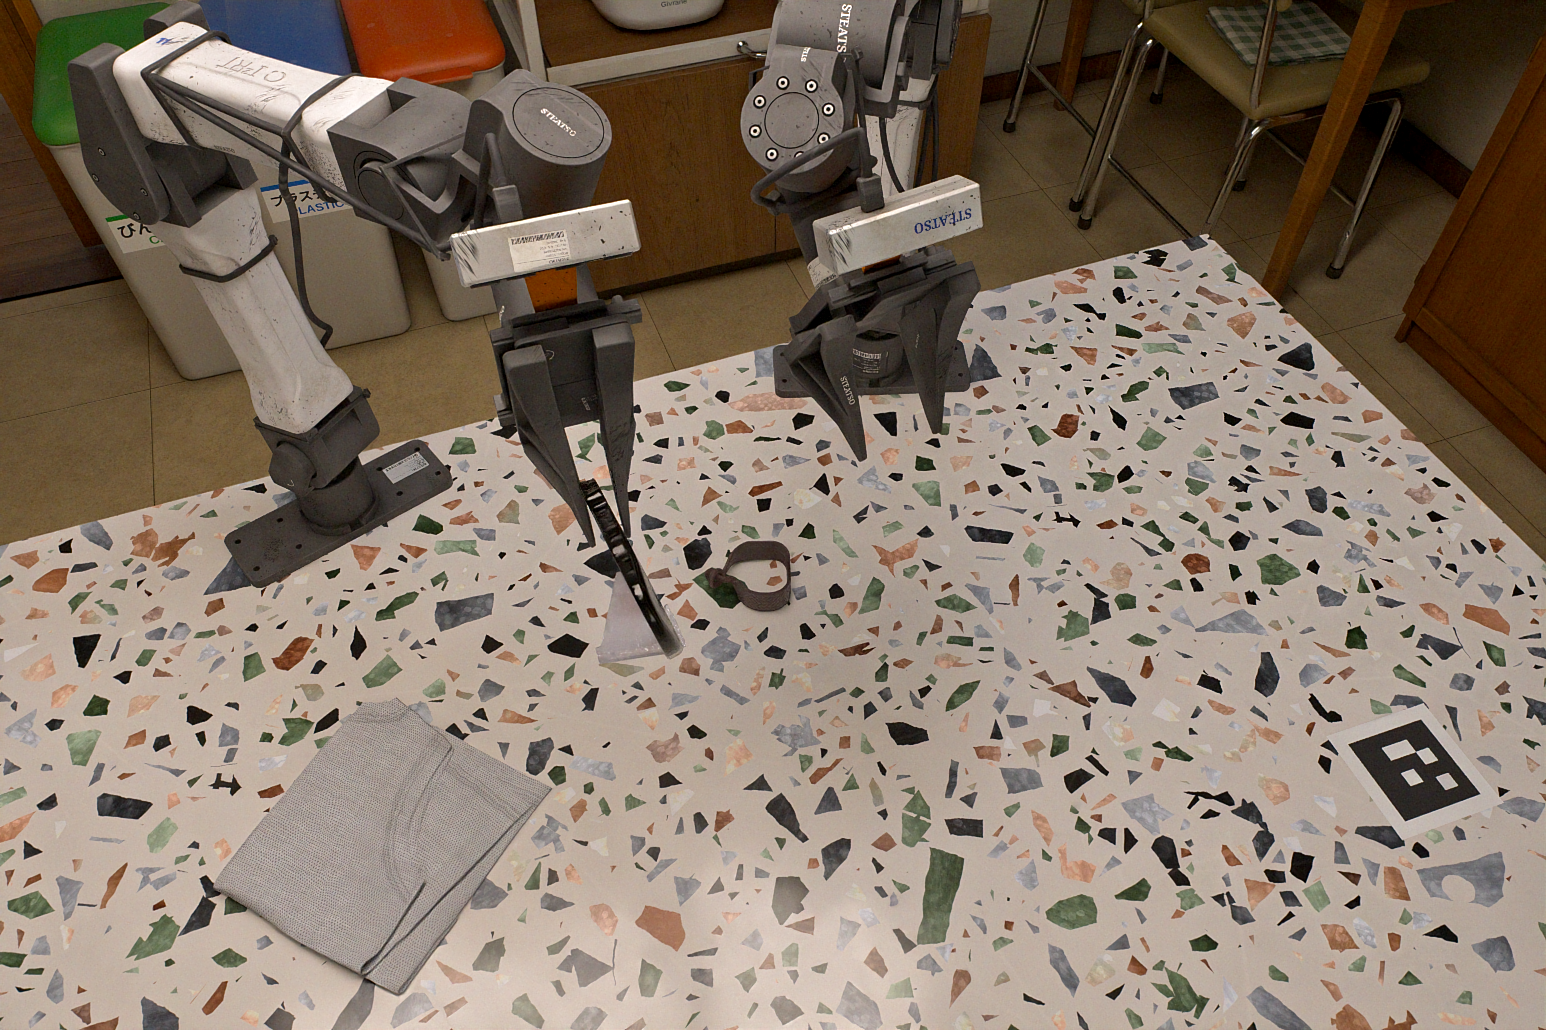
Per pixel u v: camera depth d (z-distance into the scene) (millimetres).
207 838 895
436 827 894
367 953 826
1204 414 1190
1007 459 1149
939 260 696
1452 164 2741
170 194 798
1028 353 1248
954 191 636
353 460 1054
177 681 985
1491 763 937
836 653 1003
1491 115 2628
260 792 919
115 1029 805
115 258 2111
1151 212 2719
